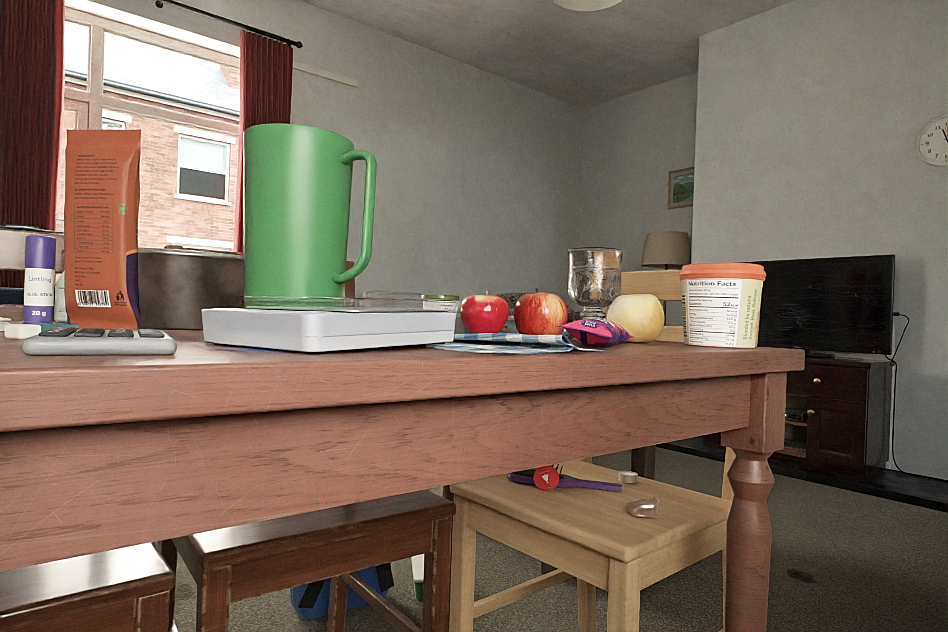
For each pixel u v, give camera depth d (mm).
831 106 3362
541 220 5145
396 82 4182
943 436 2927
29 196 2794
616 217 5143
